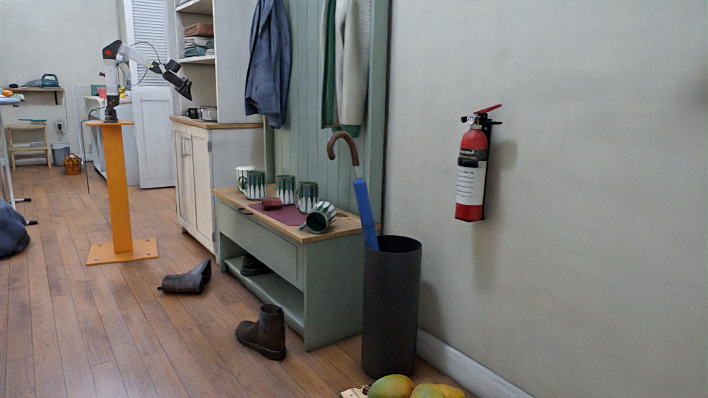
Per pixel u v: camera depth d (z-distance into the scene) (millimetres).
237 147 2627
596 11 1142
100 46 5987
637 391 1166
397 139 1806
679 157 1033
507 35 1355
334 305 1868
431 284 1741
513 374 1476
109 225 3415
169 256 2825
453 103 1552
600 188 1184
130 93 4754
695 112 999
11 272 2536
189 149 2831
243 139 2638
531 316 1397
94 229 3313
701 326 1035
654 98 1060
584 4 1164
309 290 1783
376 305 1603
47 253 2829
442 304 1705
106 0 5924
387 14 1732
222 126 2547
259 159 2717
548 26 1248
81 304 2188
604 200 1179
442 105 1594
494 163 1444
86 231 3265
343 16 1697
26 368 1690
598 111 1166
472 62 1469
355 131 1827
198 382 1633
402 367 1649
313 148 2274
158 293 2321
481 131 1411
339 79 1797
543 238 1333
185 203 3071
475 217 1445
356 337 1952
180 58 3039
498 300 1492
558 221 1289
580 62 1189
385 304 1588
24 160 5760
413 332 1650
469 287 1587
